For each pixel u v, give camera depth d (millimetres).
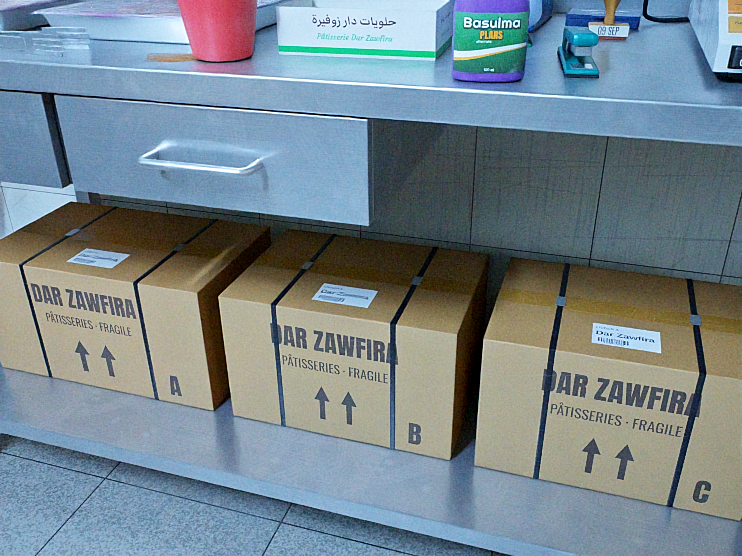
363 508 1154
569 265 1317
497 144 1424
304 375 1251
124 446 1279
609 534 1092
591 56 873
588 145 1370
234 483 1224
